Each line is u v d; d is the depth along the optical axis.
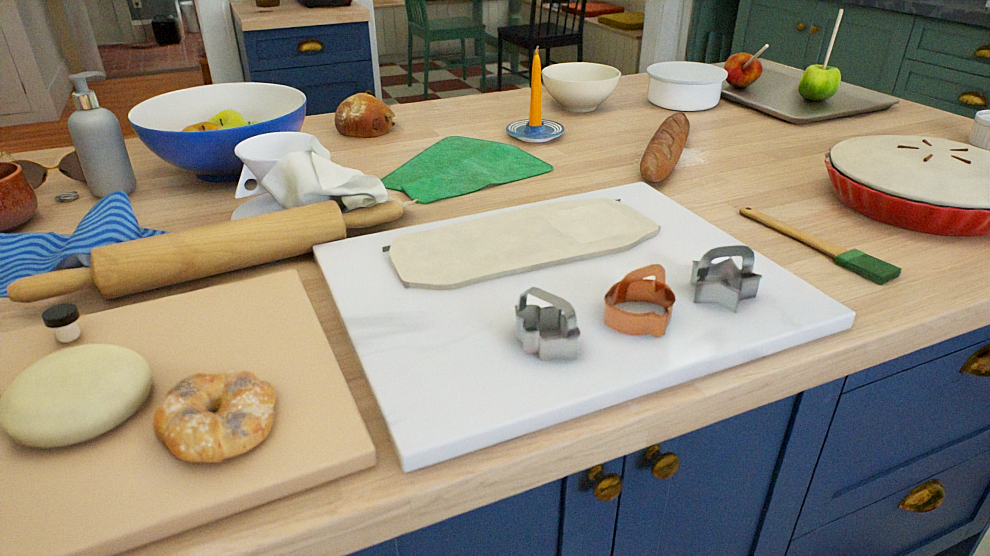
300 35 2.375
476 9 5.213
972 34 2.235
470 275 0.691
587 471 0.703
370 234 0.788
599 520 0.756
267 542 0.445
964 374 0.965
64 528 0.434
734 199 0.915
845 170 0.865
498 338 0.607
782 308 0.646
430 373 0.565
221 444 0.473
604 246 0.744
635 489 0.756
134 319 0.641
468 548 0.695
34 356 0.592
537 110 1.115
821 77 1.261
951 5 2.292
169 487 0.462
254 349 0.599
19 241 0.784
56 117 4.208
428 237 0.766
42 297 0.670
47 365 0.526
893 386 0.893
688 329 0.617
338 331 0.653
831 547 1.088
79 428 0.487
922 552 1.259
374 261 0.732
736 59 1.362
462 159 1.048
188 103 1.058
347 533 0.469
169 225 0.858
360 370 0.600
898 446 1.008
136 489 0.461
